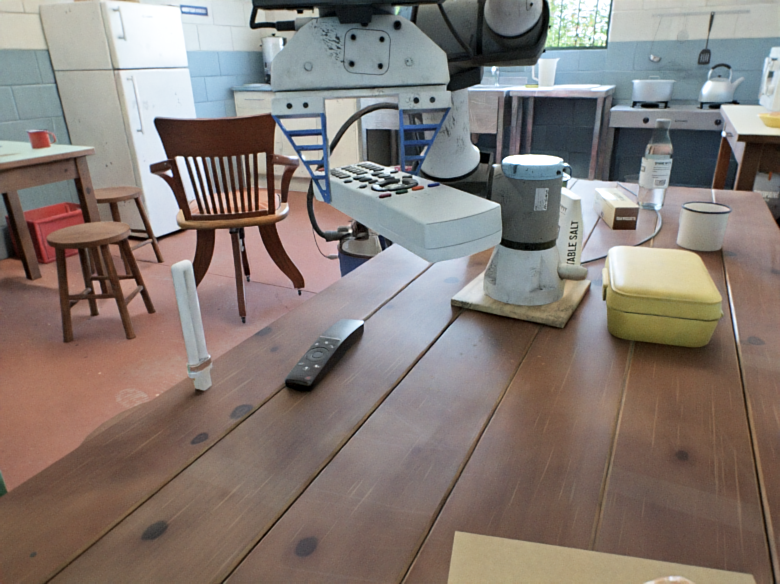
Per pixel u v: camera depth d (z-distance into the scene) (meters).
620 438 0.559
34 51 3.414
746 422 0.580
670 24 3.859
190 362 0.634
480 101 4.000
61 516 0.475
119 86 3.308
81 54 3.349
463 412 0.604
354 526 0.459
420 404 0.619
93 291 2.588
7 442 1.764
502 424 0.583
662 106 3.873
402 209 0.329
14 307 2.752
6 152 2.494
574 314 0.828
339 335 0.726
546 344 0.743
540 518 0.463
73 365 2.210
